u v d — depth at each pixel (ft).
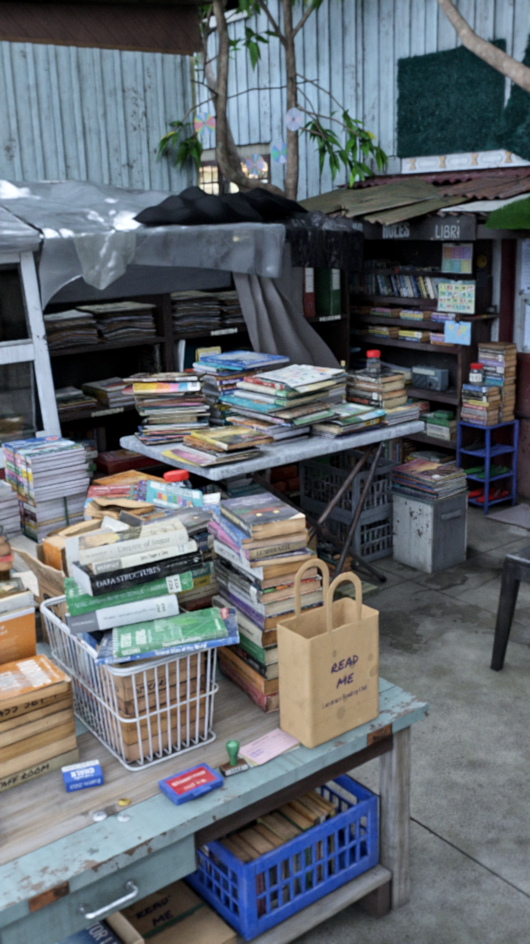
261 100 21.152
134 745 6.480
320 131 17.940
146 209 13.587
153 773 6.394
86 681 6.710
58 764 6.472
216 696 7.373
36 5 15.052
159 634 6.295
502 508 17.331
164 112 16.714
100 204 16.323
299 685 6.562
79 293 13.910
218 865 7.239
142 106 16.393
